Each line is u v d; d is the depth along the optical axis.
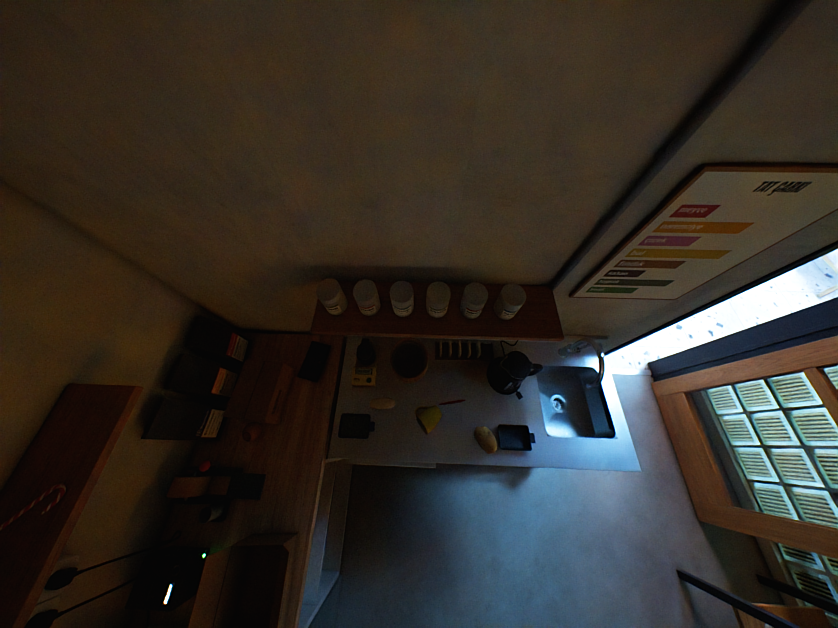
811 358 1.251
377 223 0.690
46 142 0.527
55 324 0.714
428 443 1.157
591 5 0.337
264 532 1.022
